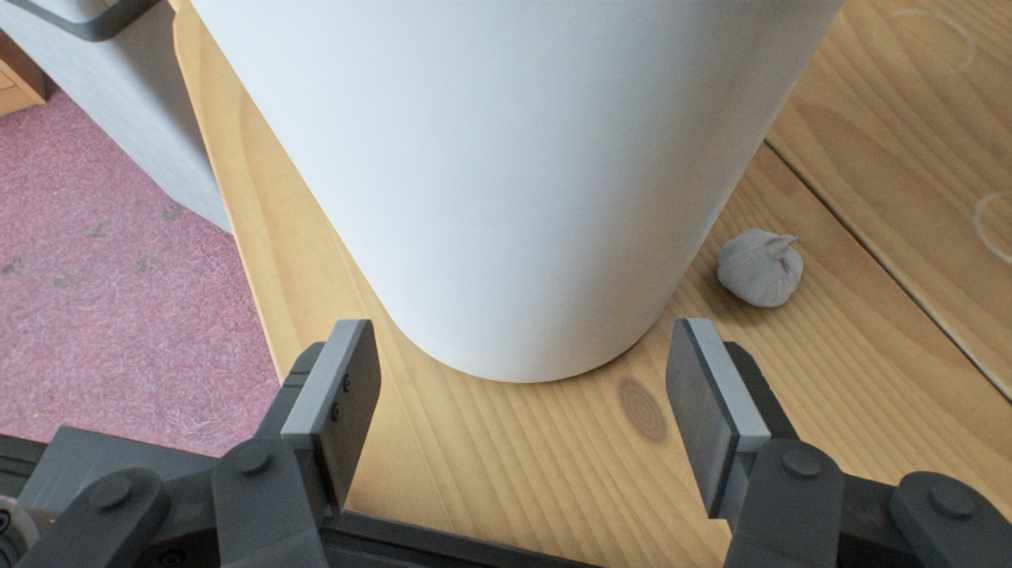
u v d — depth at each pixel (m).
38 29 0.805
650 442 0.329
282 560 0.067
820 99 0.444
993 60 0.456
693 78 0.129
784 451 0.087
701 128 0.149
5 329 1.211
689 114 0.141
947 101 0.438
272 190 0.424
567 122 0.132
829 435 0.327
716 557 0.301
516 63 0.115
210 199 1.105
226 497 0.081
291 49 0.128
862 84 0.449
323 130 0.155
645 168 0.156
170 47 0.803
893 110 0.436
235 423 1.100
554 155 0.142
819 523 0.076
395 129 0.140
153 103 0.825
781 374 0.345
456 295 0.229
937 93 0.442
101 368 1.162
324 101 0.140
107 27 0.714
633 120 0.135
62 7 0.683
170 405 1.121
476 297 0.227
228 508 0.079
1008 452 0.319
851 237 0.387
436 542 0.281
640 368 0.350
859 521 0.082
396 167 0.155
